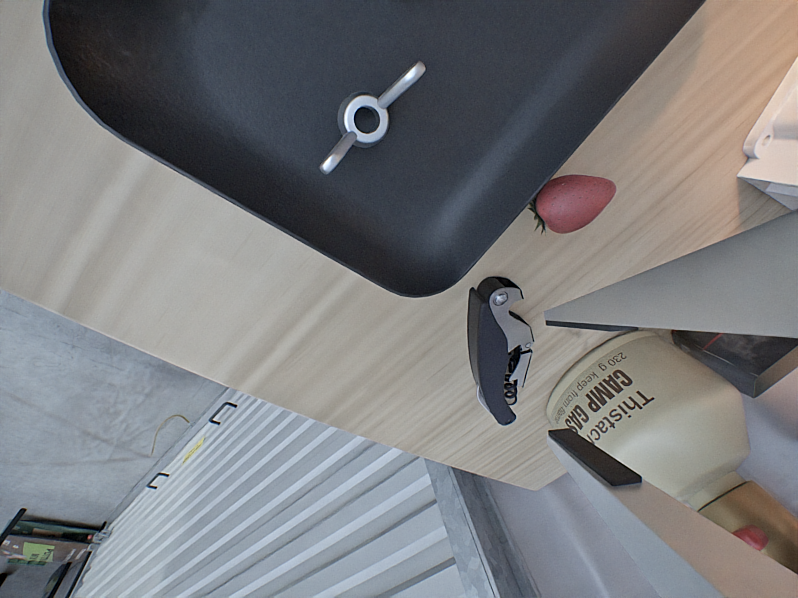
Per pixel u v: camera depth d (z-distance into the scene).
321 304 0.119
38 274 0.085
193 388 1.209
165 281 0.098
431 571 0.321
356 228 0.098
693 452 0.132
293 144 0.084
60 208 0.078
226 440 0.982
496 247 0.125
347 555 0.402
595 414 0.164
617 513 0.060
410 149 0.093
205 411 1.257
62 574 1.672
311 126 0.082
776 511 0.115
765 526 0.113
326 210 0.092
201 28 0.064
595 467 0.071
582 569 0.263
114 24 0.054
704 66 0.102
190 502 0.899
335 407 0.154
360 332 0.131
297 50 0.072
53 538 1.408
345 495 0.488
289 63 0.073
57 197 0.076
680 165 0.125
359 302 0.122
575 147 0.086
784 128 0.116
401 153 0.093
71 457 1.252
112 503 1.508
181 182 0.083
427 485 0.398
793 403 0.233
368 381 0.149
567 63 0.087
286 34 0.069
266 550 0.537
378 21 0.073
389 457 0.469
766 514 0.116
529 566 0.292
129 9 0.055
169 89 0.067
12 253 0.080
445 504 0.335
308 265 0.108
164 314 0.104
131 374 1.097
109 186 0.079
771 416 0.231
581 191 0.095
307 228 0.084
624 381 0.160
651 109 0.107
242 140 0.078
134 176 0.079
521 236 0.125
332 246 0.088
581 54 0.086
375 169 0.093
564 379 0.189
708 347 0.179
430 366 0.155
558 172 0.113
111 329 0.101
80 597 1.175
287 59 0.072
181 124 0.070
